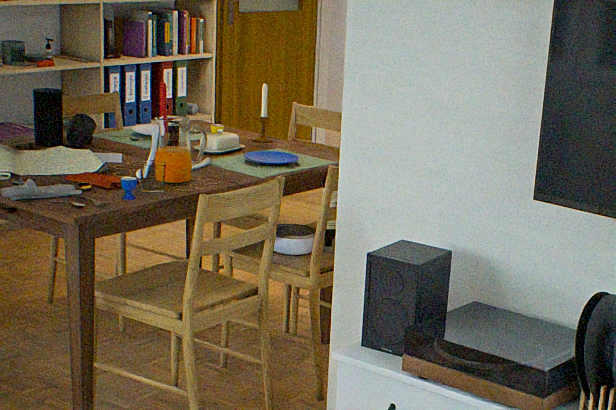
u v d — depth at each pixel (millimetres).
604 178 3285
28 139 5953
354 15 3740
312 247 4500
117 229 3878
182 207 4091
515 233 3600
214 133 4644
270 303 5365
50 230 3808
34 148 4437
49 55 6169
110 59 6355
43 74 6324
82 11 6217
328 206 4188
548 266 3563
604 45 3197
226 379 4526
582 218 3466
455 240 3724
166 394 4353
